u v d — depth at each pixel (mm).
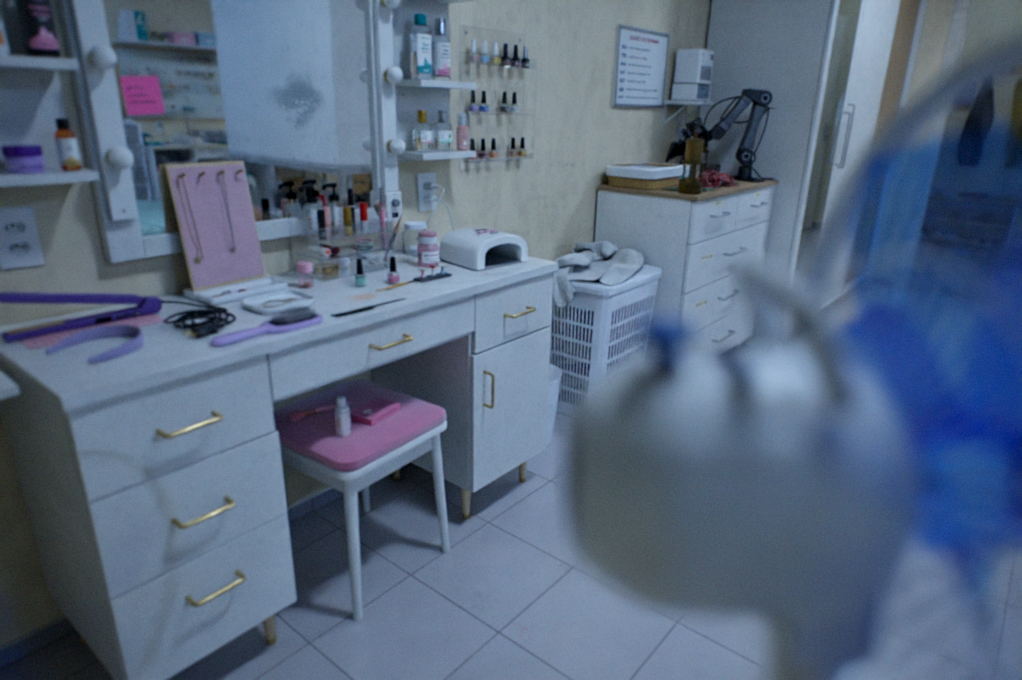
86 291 1422
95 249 1417
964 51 6137
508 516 2042
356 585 1589
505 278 1792
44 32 1185
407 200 2059
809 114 3101
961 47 4320
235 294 1510
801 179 3193
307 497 2022
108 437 1094
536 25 2334
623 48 2765
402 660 1507
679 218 2646
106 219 1390
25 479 1351
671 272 2726
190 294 1517
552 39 2418
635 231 2786
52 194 1334
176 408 1173
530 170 2493
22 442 1285
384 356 1530
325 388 1980
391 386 2047
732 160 3381
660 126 3178
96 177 1278
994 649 1581
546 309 1996
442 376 1881
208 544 1285
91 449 1078
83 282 1414
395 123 1889
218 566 1314
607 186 2814
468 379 1814
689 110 3371
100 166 1353
